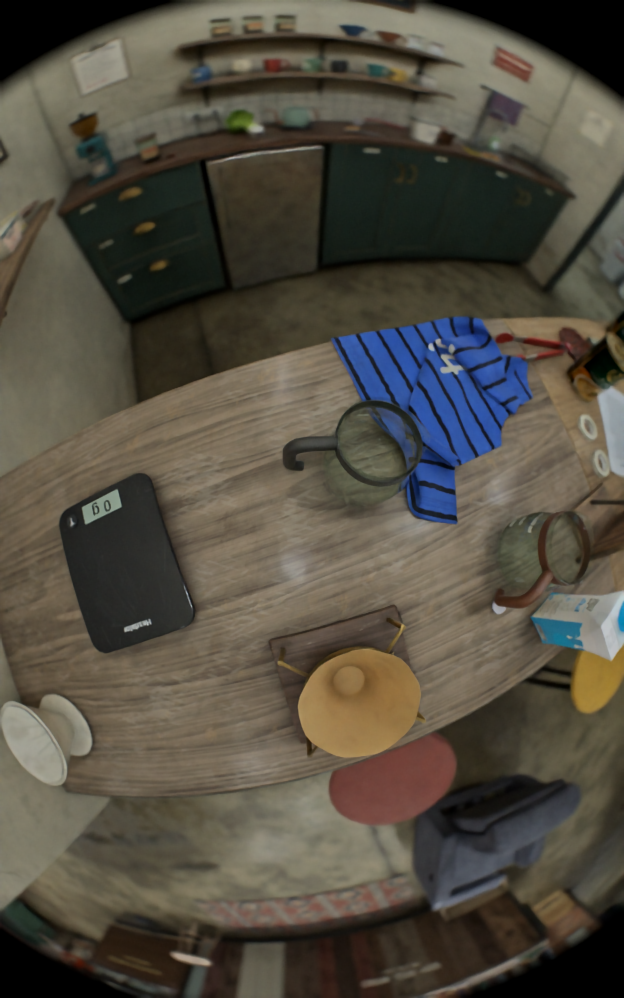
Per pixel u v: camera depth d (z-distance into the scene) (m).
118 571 0.338
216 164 0.736
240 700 0.330
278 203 1.024
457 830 0.697
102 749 0.305
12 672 0.319
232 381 0.408
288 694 0.324
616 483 0.390
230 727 0.323
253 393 0.404
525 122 0.536
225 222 1.052
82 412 0.840
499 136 0.717
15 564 0.354
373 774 0.528
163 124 0.603
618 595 0.226
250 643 0.345
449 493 0.377
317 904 0.833
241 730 0.322
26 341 0.553
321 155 0.792
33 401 0.582
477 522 0.374
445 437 0.385
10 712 0.237
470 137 0.821
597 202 0.704
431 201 1.112
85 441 0.391
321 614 0.352
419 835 0.881
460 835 0.693
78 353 0.855
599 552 0.309
